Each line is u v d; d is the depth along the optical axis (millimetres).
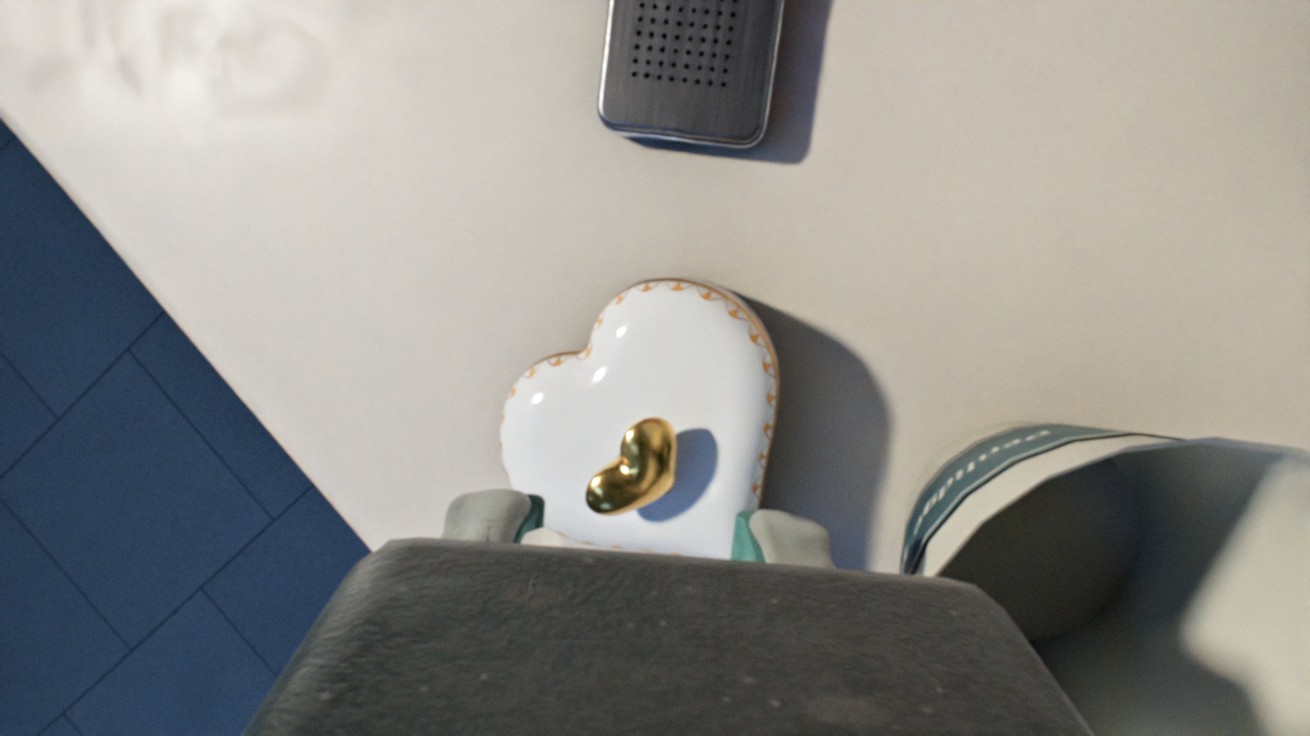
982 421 206
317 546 1226
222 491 1235
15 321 1247
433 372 223
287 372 229
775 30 190
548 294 217
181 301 230
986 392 205
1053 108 196
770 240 208
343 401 227
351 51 216
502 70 212
